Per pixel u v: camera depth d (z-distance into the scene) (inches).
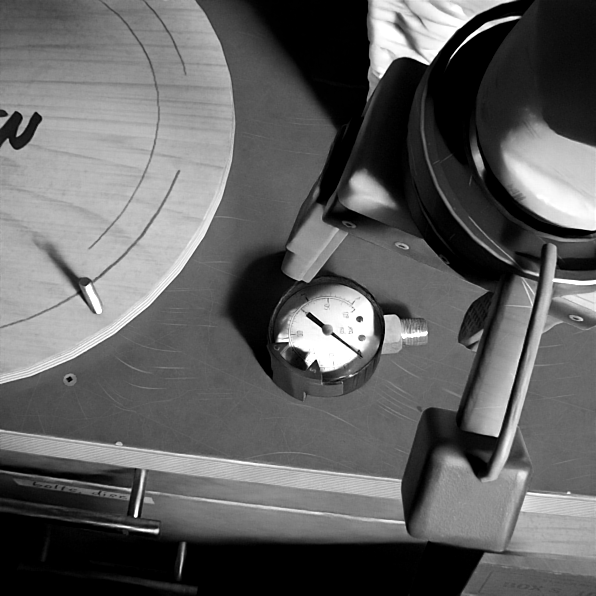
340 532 30.94
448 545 32.29
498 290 10.88
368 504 27.96
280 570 36.69
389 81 12.25
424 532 10.63
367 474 22.61
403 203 12.01
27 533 37.00
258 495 28.47
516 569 45.40
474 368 10.89
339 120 25.62
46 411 23.22
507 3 11.14
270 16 26.74
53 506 27.00
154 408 23.20
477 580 48.29
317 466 22.67
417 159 10.92
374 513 28.68
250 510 29.96
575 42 7.65
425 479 10.49
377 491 23.46
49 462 28.35
